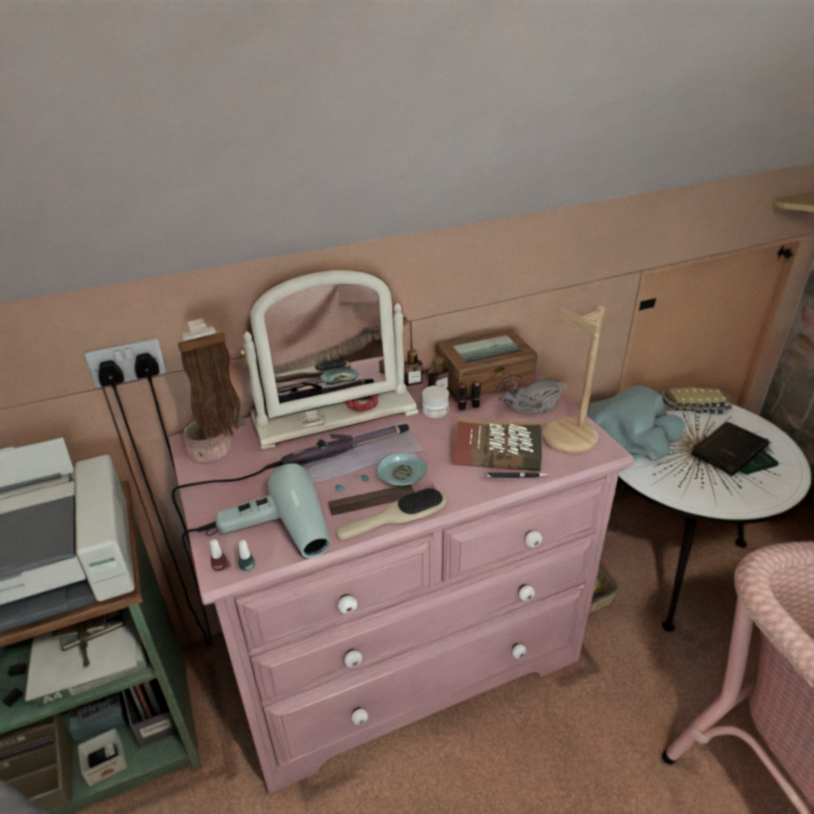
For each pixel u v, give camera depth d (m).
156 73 0.764
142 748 1.677
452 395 1.685
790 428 2.444
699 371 2.324
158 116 0.845
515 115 1.118
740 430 1.972
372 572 1.326
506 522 1.417
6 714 1.388
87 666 1.410
